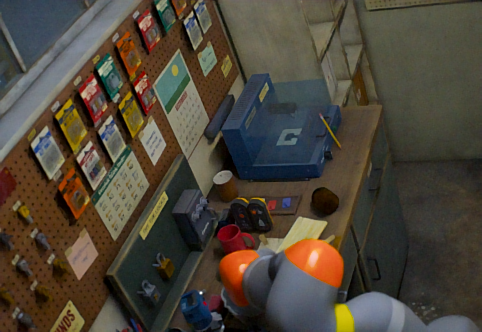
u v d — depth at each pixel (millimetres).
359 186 2477
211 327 2032
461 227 3361
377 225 2717
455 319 1493
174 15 2517
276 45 2861
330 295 1357
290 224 2424
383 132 2845
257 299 1535
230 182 2595
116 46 2192
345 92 3172
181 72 2544
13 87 1957
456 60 3380
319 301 1343
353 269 2416
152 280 2232
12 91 1953
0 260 1701
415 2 3246
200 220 2391
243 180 2721
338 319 1365
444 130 3685
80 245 1997
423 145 3802
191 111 2600
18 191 1776
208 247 2462
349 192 2455
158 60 2413
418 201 3623
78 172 2005
